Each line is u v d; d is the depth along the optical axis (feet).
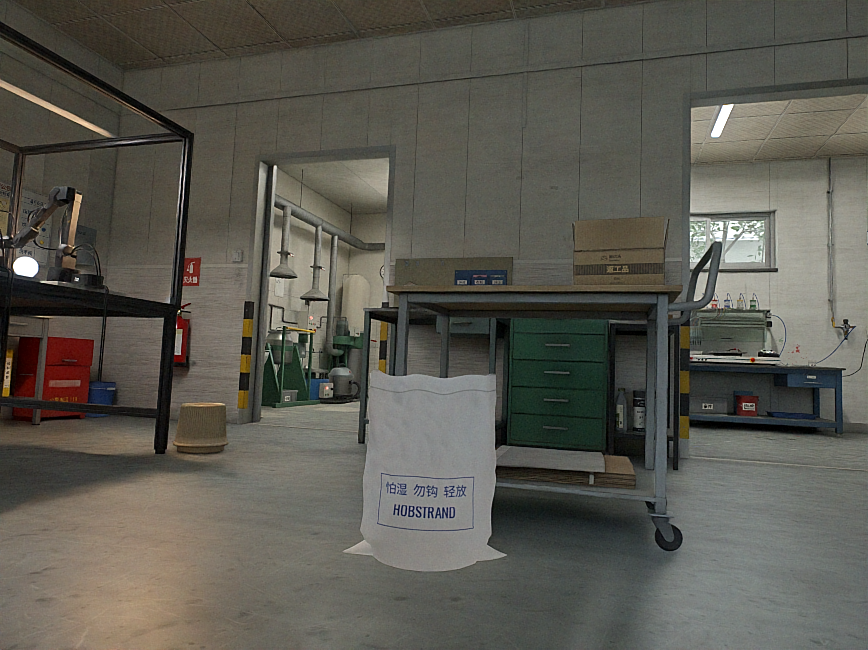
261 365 15.407
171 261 15.936
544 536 5.721
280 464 9.184
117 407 10.020
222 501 6.607
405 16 13.790
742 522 6.627
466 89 13.933
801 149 20.620
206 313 15.466
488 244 13.445
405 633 3.502
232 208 15.524
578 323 11.102
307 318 23.556
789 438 17.175
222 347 15.233
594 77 13.087
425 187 14.011
